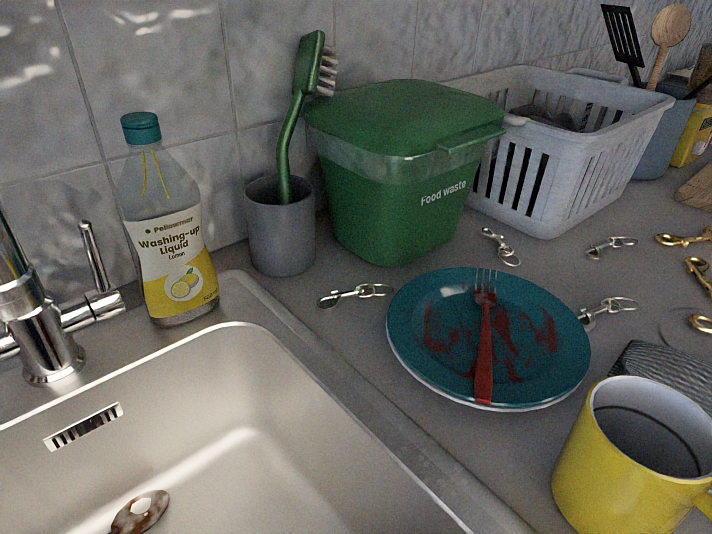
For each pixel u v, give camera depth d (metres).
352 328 0.506
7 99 0.403
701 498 0.277
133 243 0.437
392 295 0.553
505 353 0.465
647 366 0.443
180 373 0.495
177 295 0.477
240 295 0.543
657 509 0.287
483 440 0.398
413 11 0.654
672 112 0.756
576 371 0.430
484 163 0.672
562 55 0.969
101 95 0.448
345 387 0.437
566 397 0.437
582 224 0.700
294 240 0.547
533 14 0.839
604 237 0.671
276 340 0.487
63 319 0.422
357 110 0.514
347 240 0.615
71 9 0.404
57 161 0.449
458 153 0.536
